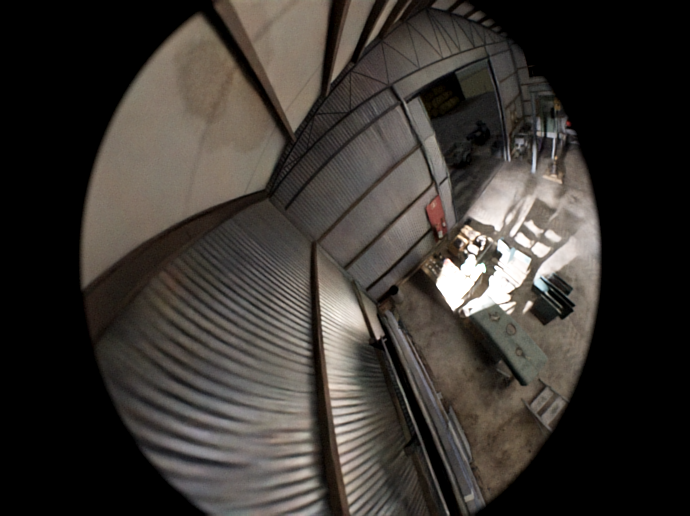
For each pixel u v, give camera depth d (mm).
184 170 448
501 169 3119
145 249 327
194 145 425
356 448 662
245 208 1558
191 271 610
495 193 3146
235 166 1035
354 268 3976
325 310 1876
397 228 3604
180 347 349
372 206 3177
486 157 4011
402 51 1281
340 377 1219
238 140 831
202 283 659
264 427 433
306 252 2625
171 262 488
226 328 667
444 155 5801
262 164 1664
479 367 1730
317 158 2451
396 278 4549
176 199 483
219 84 306
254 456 277
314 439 558
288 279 1608
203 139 468
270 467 276
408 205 3321
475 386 1567
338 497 243
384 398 1451
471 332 2185
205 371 404
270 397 602
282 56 487
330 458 457
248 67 347
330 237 3363
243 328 773
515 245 2090
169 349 295
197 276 639
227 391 430
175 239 558
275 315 1114
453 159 5096
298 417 621
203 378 368
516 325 1128
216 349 531
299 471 338
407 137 2451
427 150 2528
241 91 487
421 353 2478
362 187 2924
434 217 3515
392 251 3961
